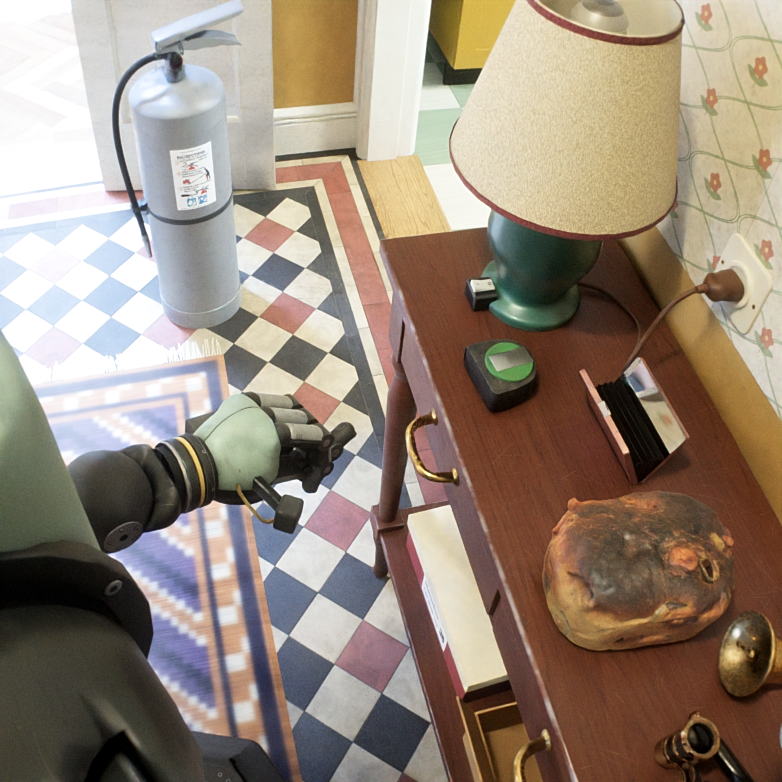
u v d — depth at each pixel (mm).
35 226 2218
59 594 175
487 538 790
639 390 860
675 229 965
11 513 150
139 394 1878
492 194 786
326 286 2152
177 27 1520
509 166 762
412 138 2501
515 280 921
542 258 873
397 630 1581
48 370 1905
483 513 805
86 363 1926
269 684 1487
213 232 1826
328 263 2207
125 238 2210
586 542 694
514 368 875
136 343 1979
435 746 1445
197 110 1583
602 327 979
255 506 1727
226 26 1983
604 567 671
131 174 2285
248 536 1676
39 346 1949
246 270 2166
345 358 2003
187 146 1627
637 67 683
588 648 716
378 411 1911
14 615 153
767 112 766
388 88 2323
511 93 737
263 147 2258
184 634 1532
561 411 893
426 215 2361
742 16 771
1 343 154
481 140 781
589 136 717
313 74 2333
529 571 769
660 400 835
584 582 678
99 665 159
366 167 2483
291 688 1491
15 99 2612
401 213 2358
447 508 1413
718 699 700
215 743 1206
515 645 811
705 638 737
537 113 724
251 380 1937
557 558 710
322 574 1643
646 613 668
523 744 1259
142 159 1677
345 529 1711
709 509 729
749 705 697
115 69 2029
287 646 1542
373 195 2399
